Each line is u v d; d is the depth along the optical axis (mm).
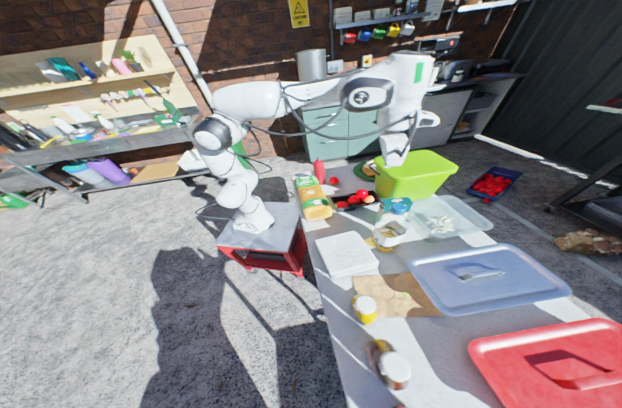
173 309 1224
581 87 1639
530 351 382
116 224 1999
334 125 2045
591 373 350
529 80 1951
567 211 1473
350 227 765
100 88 1915
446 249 640
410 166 713
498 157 2166
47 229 2070
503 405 361
